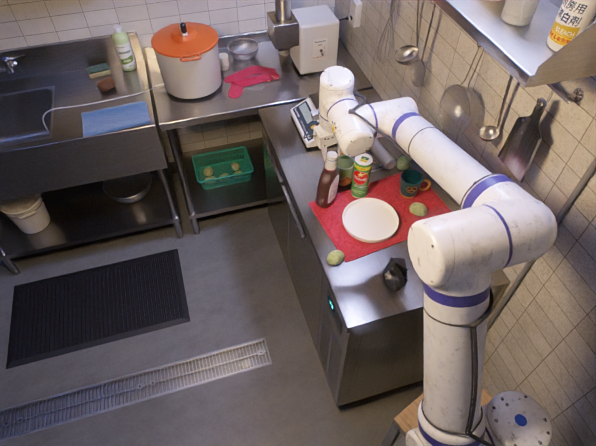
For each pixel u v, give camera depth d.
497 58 1.047
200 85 2.200
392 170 1.954
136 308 2.480
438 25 1.678
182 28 2.033
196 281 2.605
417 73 1.789
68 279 2.598
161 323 2.425
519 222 0.880
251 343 2.371
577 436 1.451
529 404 1.189
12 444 2.055
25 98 2.323
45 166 2.134
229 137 3.072
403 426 1.426
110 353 2.330
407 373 2.013
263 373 2.269
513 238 0.873
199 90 2.218
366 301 1.551
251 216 2.914
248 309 2.494
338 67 1.361
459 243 0.852
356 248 1.687
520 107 1.369
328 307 1.755
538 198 1.382
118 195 2.764
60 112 2.195
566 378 1.440
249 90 2.316
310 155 2.011
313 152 2.023
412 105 1.345
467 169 1.052
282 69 2.438
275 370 2.279
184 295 2.541
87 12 2.258
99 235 2.580
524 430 1.148
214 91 2.280
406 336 1.692
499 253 0.872
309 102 2.124
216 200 2.754
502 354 1.757
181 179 2.457
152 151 2.248
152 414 2.141
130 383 2.271
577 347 1.363
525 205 0.902
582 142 1.182
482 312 0.932
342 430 2.101
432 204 1.827
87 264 2.674
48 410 2.186
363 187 1.798
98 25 2.317
